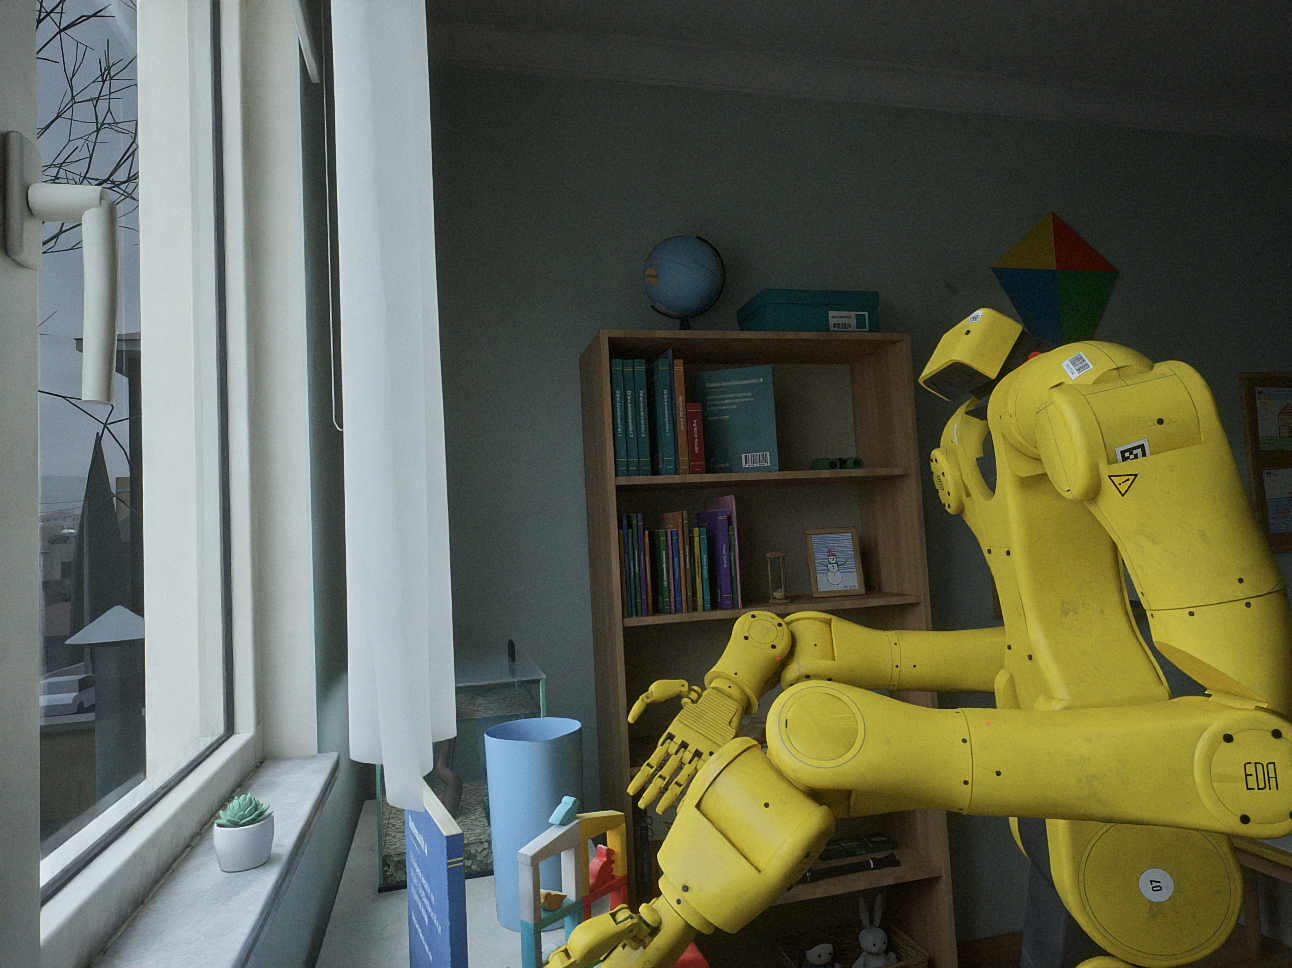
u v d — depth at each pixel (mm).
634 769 1822
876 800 623
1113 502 626
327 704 1275
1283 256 2820
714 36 2215
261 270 1189
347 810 1478
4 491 439
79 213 464
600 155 2228
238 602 1104
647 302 2229
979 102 2535
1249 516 600
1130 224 2665
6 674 434
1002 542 866
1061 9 2179
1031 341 837
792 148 2377
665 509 2173
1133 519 618
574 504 2135
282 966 869
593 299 2191
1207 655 595
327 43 1610
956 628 2389
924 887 2069
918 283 2447
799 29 2205
